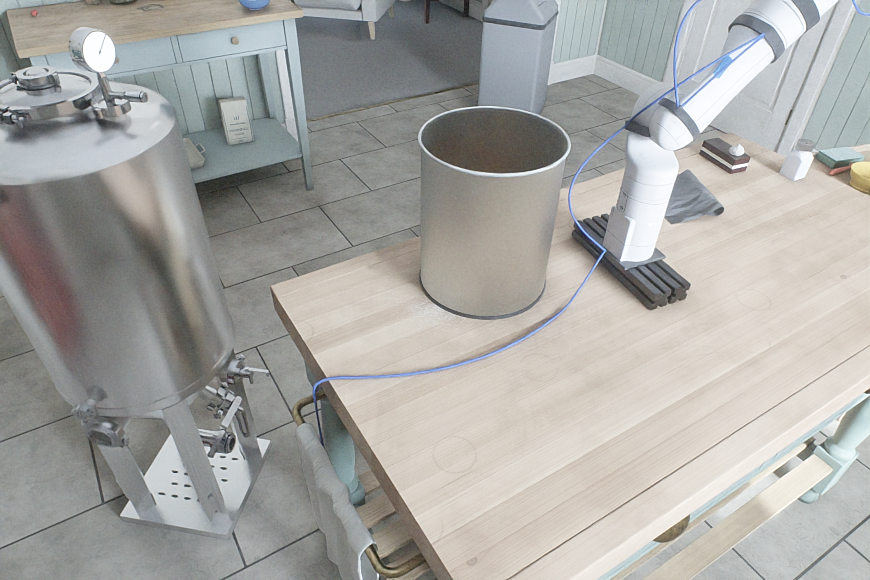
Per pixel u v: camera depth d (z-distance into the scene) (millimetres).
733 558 1726
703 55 3821
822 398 1002
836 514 1836
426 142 1093
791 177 1558
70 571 1664
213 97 3237
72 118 1058
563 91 4337
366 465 1938
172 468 1858
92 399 1301
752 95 3623
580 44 4398
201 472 1560
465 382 1015
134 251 1119
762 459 961
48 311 1138
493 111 1138
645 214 1135
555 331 1114
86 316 1149
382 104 4097
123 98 1052
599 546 800
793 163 1543
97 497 1837
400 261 1268
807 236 1366
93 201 1026
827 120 3294
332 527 1128
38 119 1018
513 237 1024
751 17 963
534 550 794
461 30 5361
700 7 3719
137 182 1067
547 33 3600
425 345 1080
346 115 3961
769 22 951
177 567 1677
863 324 1144
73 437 2001
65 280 1092
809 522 1815
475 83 4414
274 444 1993
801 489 1665
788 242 1347
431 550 807
